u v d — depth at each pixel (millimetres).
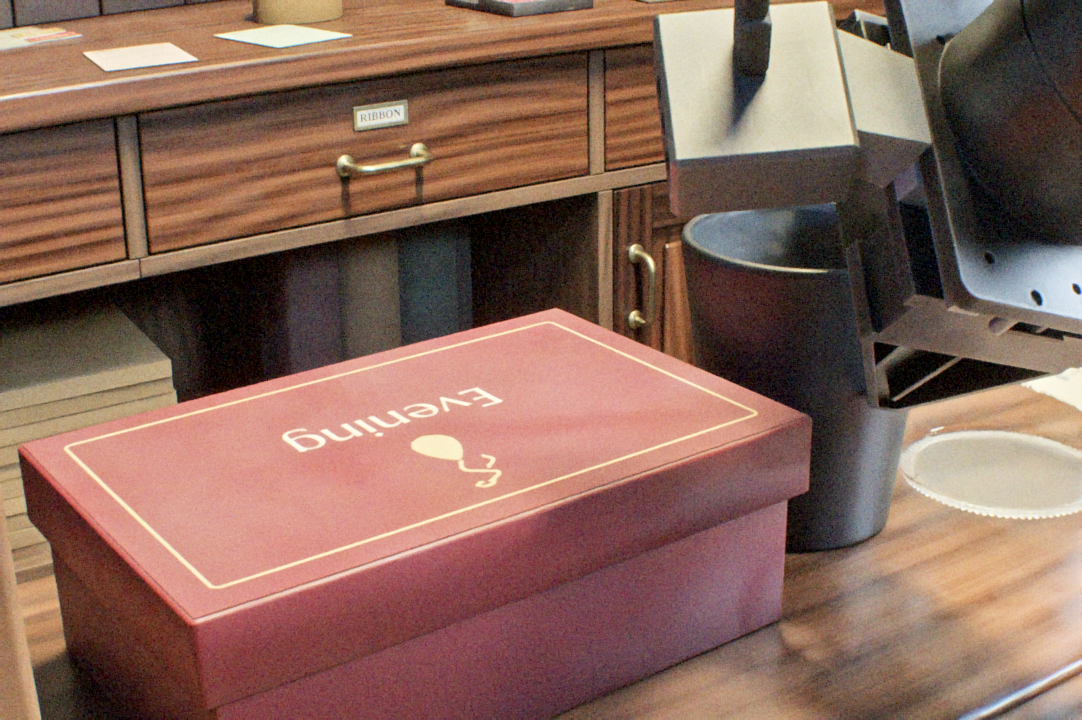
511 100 1683
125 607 363
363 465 400
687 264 476
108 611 390
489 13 1722
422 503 379
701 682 418
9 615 221
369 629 354
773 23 355
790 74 349
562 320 502
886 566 476
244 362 2052
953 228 346
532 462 400
